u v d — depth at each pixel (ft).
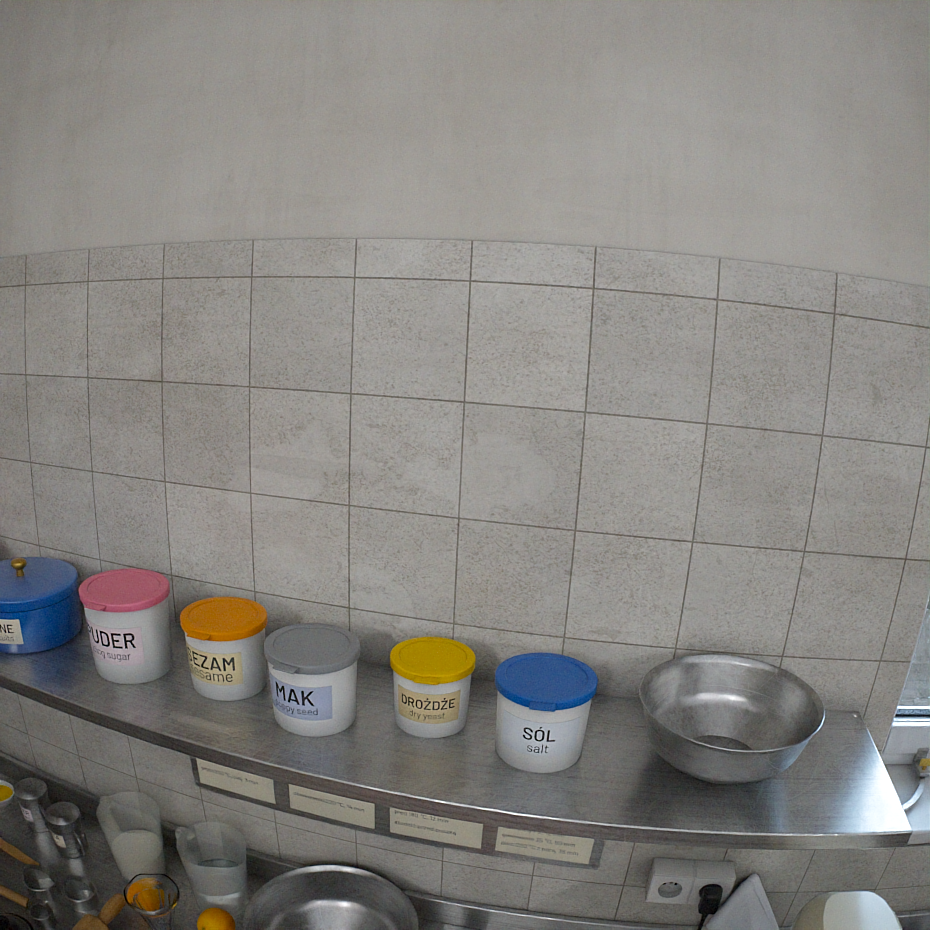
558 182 2.779
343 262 3.020
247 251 3.101
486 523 3.119
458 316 2.966
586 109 2.690
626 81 2.630
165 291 3.228
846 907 2.047
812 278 2.628
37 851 3.632
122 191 3.187
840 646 2.889
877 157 2.463
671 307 2.778
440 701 2.739
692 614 3.007
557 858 3.394
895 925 1.897
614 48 2.608
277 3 2.840
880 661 2.860
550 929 3.481
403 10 2.743
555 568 3.095
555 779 2.536
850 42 2.374
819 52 2.419
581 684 2.612
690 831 2.218
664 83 2.599
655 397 2.864
